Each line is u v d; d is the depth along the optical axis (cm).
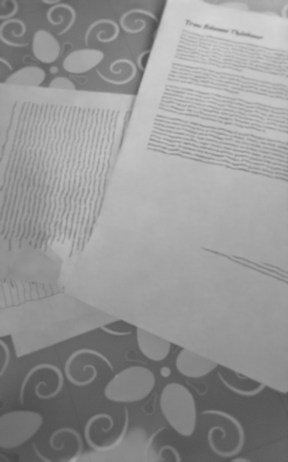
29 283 50.2
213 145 54.1
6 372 47.8
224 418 45.8
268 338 47.8
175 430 45.6
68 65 58.3
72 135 55.2
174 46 58.3
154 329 48.4
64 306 49.4
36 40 59.5
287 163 53.2
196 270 49.9
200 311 48.8
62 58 58.6
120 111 55.9
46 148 54.8
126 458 45.1
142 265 50.3
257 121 54.8
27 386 47.3
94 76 57.7
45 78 57.8
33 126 55.7
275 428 45.4
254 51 57.8
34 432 46.0
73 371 47.6
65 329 48.8
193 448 45.1
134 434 45.7
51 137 55.2
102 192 52.9
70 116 56.0
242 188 52.4
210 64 57.4
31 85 57.6
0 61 58.8
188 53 58.1
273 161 53.3
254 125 54.7
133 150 54.2
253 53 57.7
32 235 51.7
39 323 49.0
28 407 46.7
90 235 51.5
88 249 51.0
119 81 57.3
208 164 53.4
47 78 57.8
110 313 49.0
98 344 48.3
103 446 45.5
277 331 48.0
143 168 53.5
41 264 50.7
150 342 48.2
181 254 50.5
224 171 53.1
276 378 46.7
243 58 57.6
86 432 45.9
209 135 54.5
